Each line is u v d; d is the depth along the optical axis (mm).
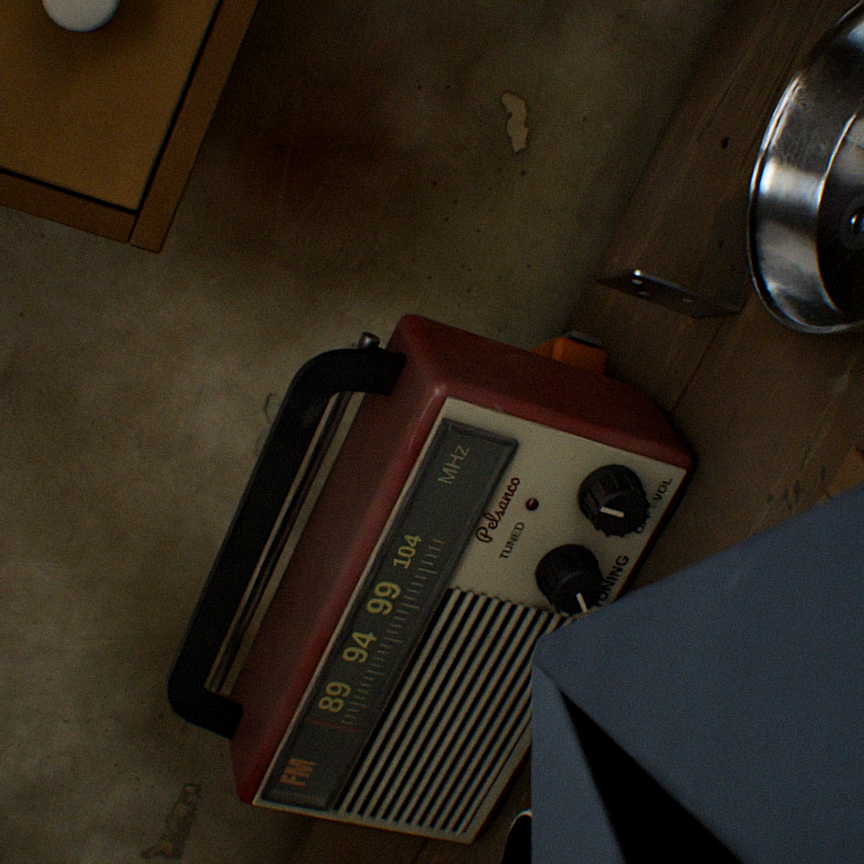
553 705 77
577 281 820
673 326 705
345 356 622
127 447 817
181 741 934
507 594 649
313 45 722
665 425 662
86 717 909
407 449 606
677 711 57
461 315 817
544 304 824
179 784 953
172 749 936
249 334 797
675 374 690
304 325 801
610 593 661
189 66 536
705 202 708
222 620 676
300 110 738
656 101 774
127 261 761
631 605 68
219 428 823
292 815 987
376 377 630
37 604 859
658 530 653
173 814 966
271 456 638
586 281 821
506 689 675
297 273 784
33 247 747
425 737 680
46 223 741
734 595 55
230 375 808
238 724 709
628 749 62
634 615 67
